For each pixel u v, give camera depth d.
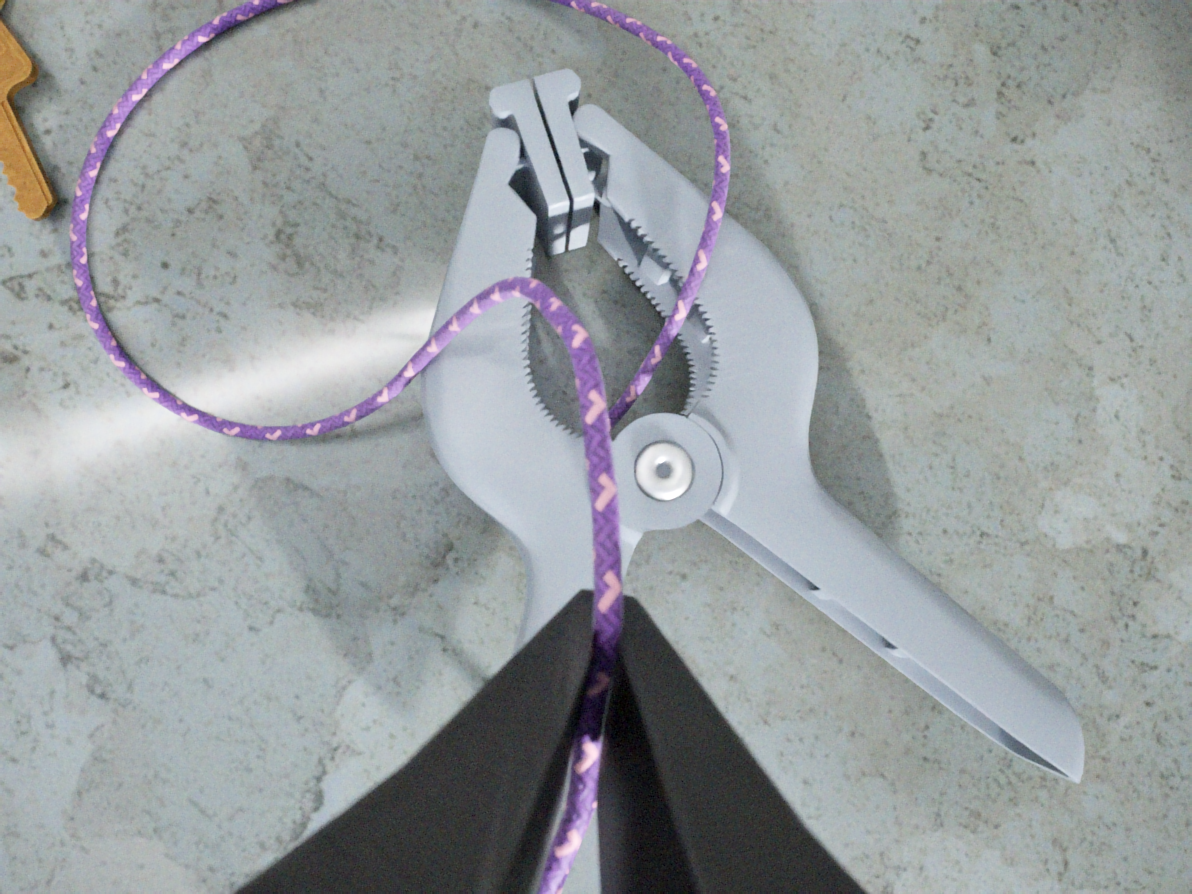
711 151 0.198
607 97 0.197
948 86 0.205
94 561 0.179
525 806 0.057
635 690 0.074
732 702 0.190
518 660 0.076
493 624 0.186
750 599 0.192
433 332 0.161
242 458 0.184
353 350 0.187
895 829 0.191
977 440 0.199
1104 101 0.208
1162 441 0.204
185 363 0.184
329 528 0.184
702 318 0.165
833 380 0.197
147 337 0.184
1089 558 0.200
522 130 0.164
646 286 0.188
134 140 0.186
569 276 0.193
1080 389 0.203
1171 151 0.209
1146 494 0.202
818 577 0.159
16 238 0.182
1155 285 0.206
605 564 0.086
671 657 0.081
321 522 0.184
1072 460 0.201
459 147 0.193
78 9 0.187
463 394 0.159
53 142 0.185
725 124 0.168
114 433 0.182
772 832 0.058
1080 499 0.201
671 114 0.198
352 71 0.192
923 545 0.196
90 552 0.179
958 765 0.194
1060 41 0.208
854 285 0.199
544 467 0.158
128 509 0.181
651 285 0.188
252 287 0.186
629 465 0.155
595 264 0.194
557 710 0.069
